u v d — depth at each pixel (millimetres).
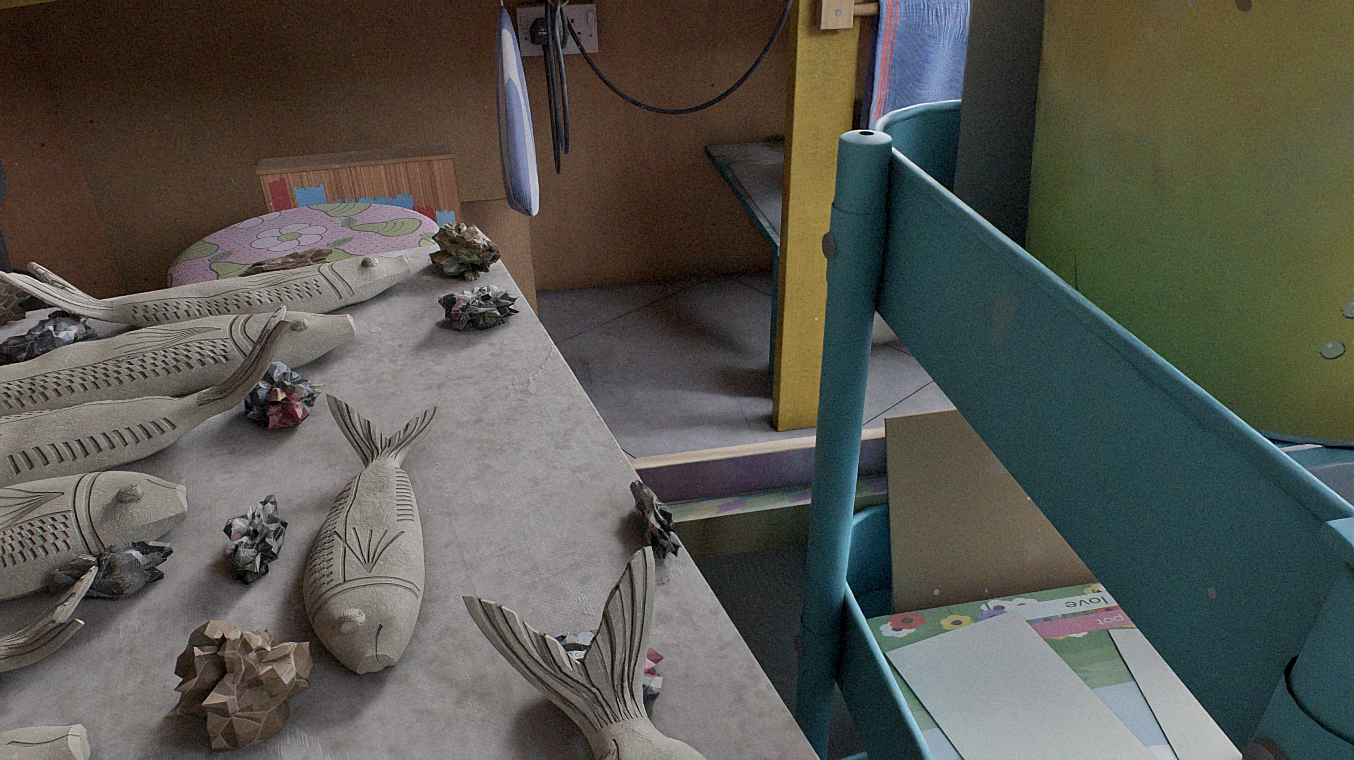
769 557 688
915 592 659
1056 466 328
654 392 1680
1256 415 373
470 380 408
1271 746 204
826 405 500
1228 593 251
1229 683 255
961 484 652
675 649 275
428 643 278
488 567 306
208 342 407
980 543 662
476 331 446
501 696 261
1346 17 289
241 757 245
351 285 463
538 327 449
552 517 328
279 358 409
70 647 278
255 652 247
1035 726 564
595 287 2055
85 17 1606
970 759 545
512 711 257
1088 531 313
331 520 313
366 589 282
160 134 1725
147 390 391
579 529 322
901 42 1233
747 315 1933
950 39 1246
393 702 260
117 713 258
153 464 357
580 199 1950
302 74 1720
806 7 1215
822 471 522
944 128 514
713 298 2002
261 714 245
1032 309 332
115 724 255
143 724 254
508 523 325
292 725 254
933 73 1256
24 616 290
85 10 1601
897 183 435
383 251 1087
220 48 1672
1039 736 558
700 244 2057
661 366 1759
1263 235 336
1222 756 545
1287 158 319
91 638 281
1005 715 571
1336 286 334
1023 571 672
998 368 361
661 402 1651
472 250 486
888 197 448
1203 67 324
